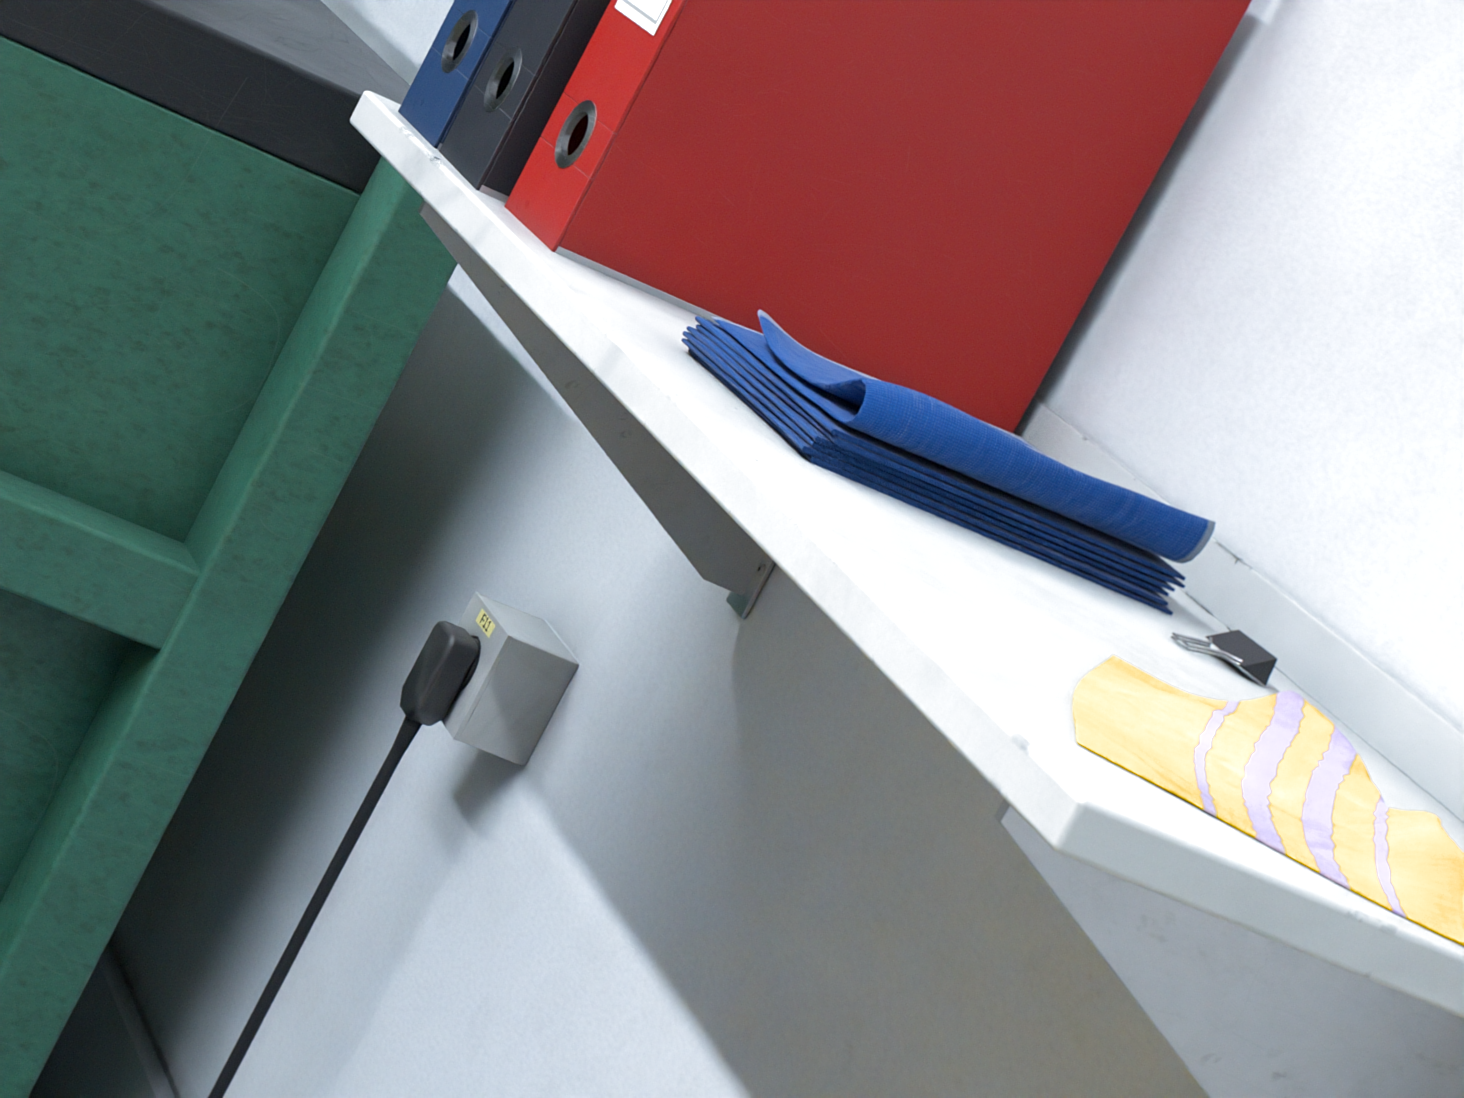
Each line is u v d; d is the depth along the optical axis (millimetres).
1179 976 1571
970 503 1877
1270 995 1582
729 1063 2228
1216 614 1976
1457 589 1830
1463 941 1506
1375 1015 1595
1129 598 1910
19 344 2663
